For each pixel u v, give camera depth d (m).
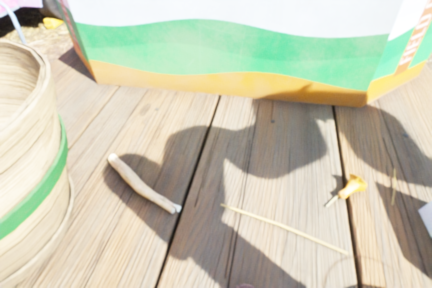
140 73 0.581
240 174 0.427
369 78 0.493
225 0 0.456
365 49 0.462
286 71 0.514
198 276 0.321
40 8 3.078
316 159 0.444
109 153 0.466
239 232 0.358
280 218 0.371
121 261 0.335
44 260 0.332
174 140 0.484
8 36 3.088
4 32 3.171
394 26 0.434
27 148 0.241
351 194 0.395
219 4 0.462
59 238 0.343
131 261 0.335
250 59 0.513
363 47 0.461
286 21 0.458
